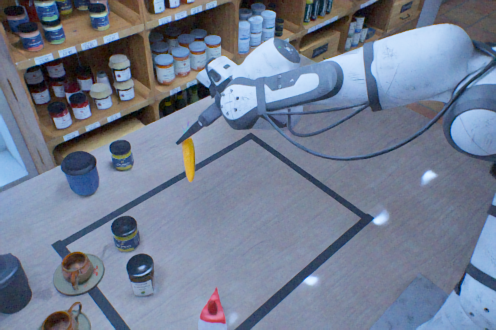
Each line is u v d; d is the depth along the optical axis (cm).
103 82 190.6
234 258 115.8
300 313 105.3
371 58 66.0
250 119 77.9
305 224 125.5
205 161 143.3
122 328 100.8
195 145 149.1
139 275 99.7
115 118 187.5
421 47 61.2
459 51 59.7
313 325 103.3
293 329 102.3
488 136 55.0
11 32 161.6
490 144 55.5
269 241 120.4
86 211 125.7
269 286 110.2
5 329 100.1
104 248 116.6
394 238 123.3
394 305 107.0
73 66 197.1
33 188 131.4
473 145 56.8
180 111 163.1
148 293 105.4
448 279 114.5
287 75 72.3
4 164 214.5
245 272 112.8
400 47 63.2
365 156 58.3
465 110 55.8
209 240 119.8
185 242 119.0
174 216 125.5
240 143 150.9
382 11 319.0
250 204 130.2
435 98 65.8
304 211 129.1
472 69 60.7
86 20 172.0
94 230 120.8
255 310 105.3
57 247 116.3
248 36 224.7
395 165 145.9
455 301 84.8
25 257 113.8
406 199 134.6
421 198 135.2
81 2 175.0
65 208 126.2
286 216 127.3
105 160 141.6
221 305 98.9
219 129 156.1
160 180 136.0
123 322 101.9
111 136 198.7
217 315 97.1
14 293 98.0
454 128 57.6
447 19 430.7
